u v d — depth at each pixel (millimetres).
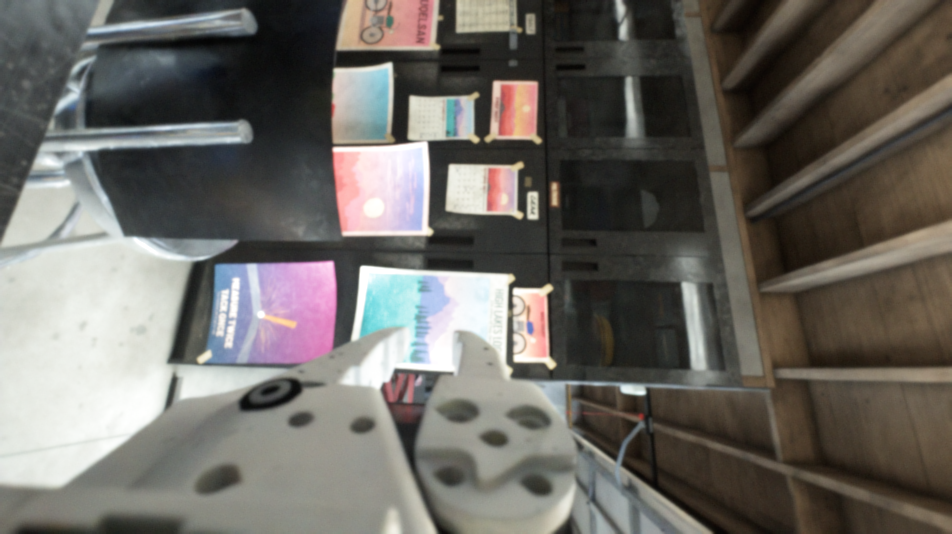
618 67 1670
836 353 1635
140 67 397
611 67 1673
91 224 1157
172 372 1463
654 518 2284
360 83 1702
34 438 1023
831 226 1672
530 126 1608
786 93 1705
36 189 1016
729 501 2340
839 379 1544
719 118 2140
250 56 389
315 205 405
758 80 2155
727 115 2202
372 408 52
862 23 1357
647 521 2598
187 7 407
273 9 399
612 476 3131
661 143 1553
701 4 2373
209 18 371
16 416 983
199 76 390
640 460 3565
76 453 1128
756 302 1841
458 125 1630
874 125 1306
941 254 1255
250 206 408
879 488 1343
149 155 402
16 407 983
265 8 400
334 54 396
